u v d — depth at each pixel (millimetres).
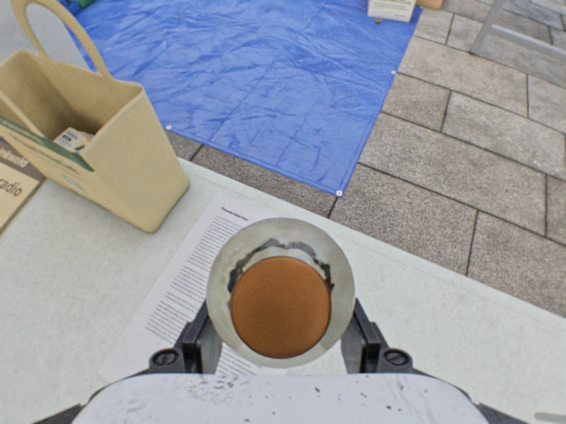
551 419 259
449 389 69
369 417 61
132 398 66
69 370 338
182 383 71
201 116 1573
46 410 314
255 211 449
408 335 362
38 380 330
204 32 1985
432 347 355
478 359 346
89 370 339
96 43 1960
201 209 451
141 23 2073
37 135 283
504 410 315
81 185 385
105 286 392
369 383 72
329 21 2054
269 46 1891
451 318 371
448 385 71
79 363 343
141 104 311
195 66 1791
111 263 408
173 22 2065
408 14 2026
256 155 1440
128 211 368
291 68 1773
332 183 1360
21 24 307
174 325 368
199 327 117
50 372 336
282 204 456
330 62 1806
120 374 338
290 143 1477
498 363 342
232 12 2121
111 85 334
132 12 2165
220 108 1602
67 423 78
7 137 372
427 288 391
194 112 1589
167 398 66
